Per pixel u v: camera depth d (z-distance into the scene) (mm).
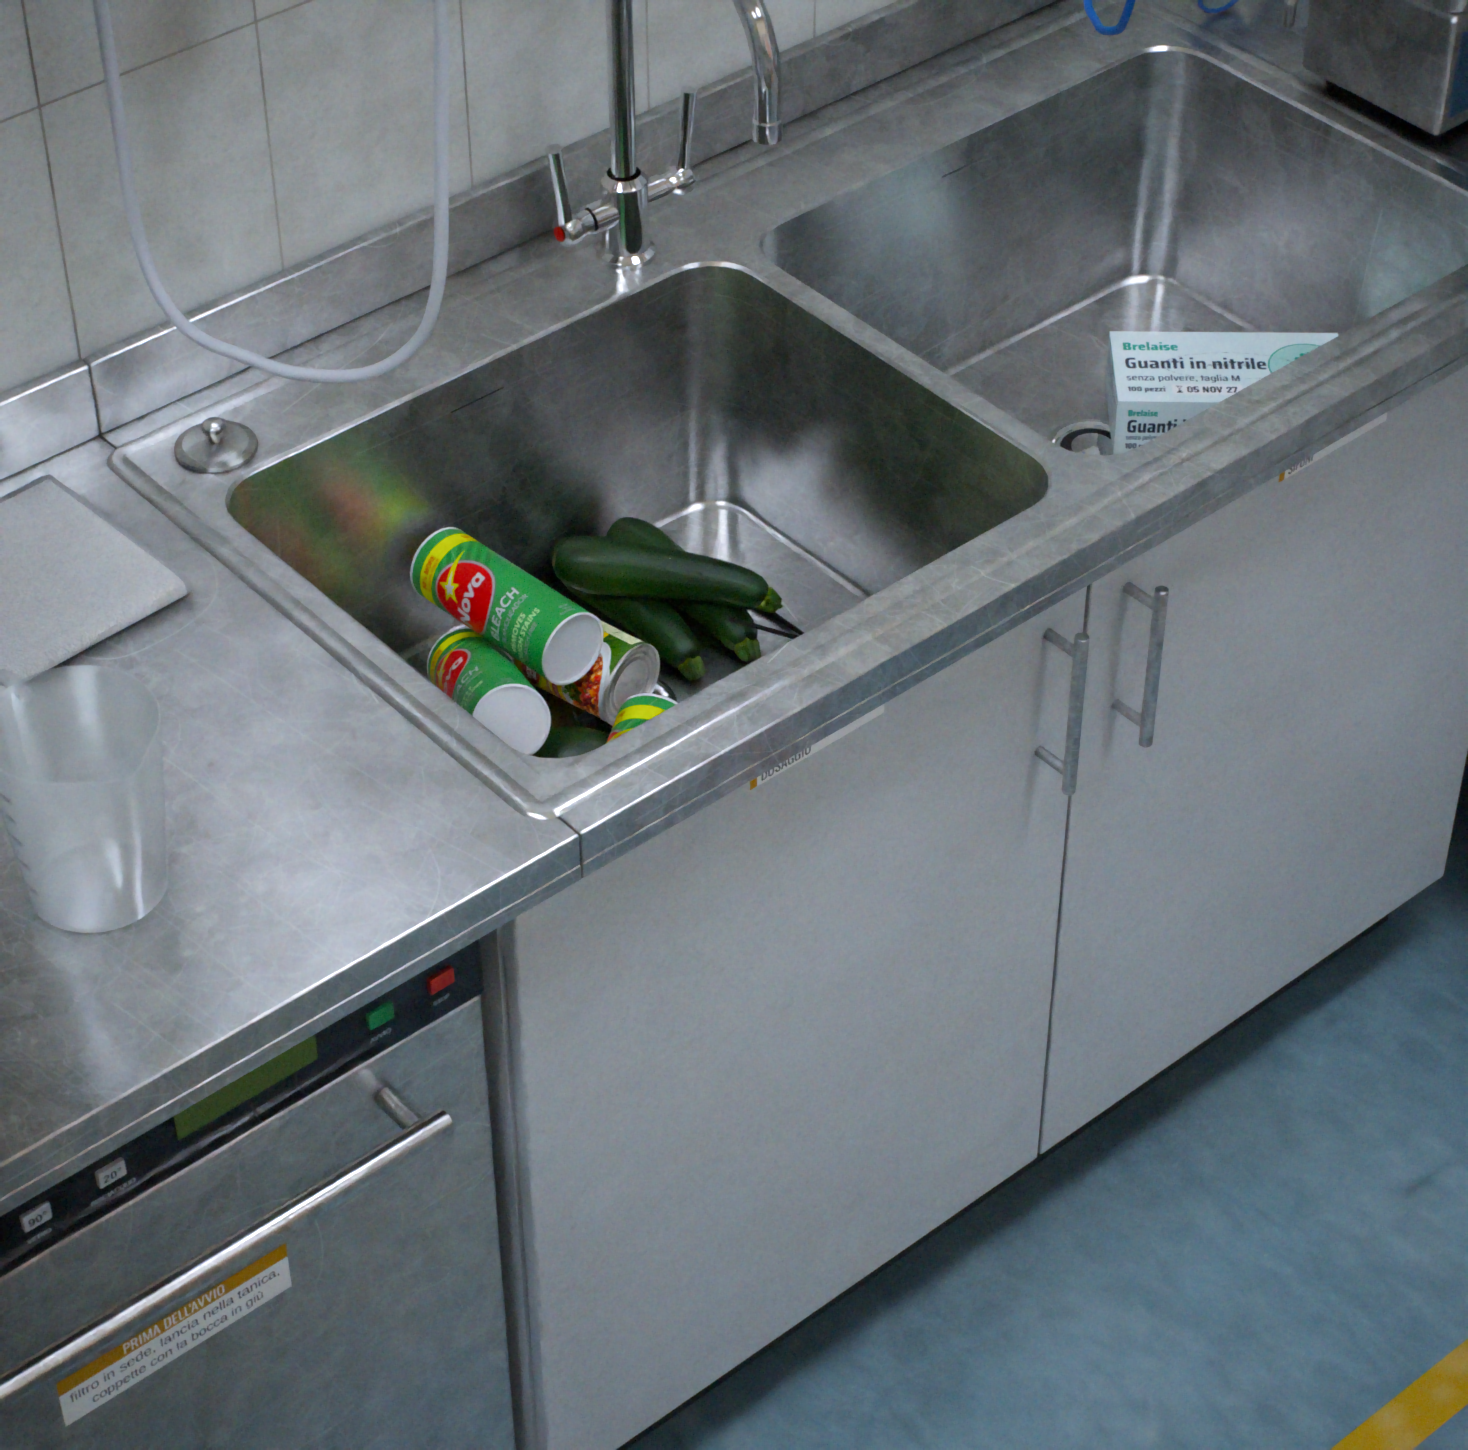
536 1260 2664
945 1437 3056
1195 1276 3200
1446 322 2833
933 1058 2928
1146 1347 3135
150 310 2696
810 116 3088
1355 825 3256
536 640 2720
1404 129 3071
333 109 2717
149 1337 2409
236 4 2594
